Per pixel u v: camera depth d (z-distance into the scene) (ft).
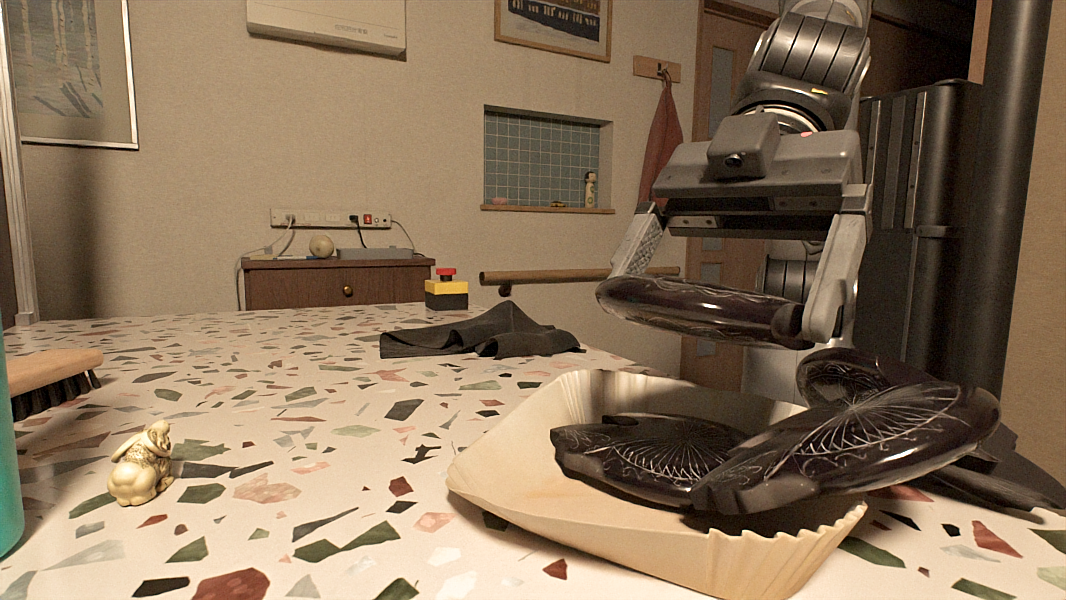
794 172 1.004
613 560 0.846
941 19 11.046
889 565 0.860
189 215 5.361
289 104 5.658
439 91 6.382
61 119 4.794
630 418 1.230
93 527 0.936
